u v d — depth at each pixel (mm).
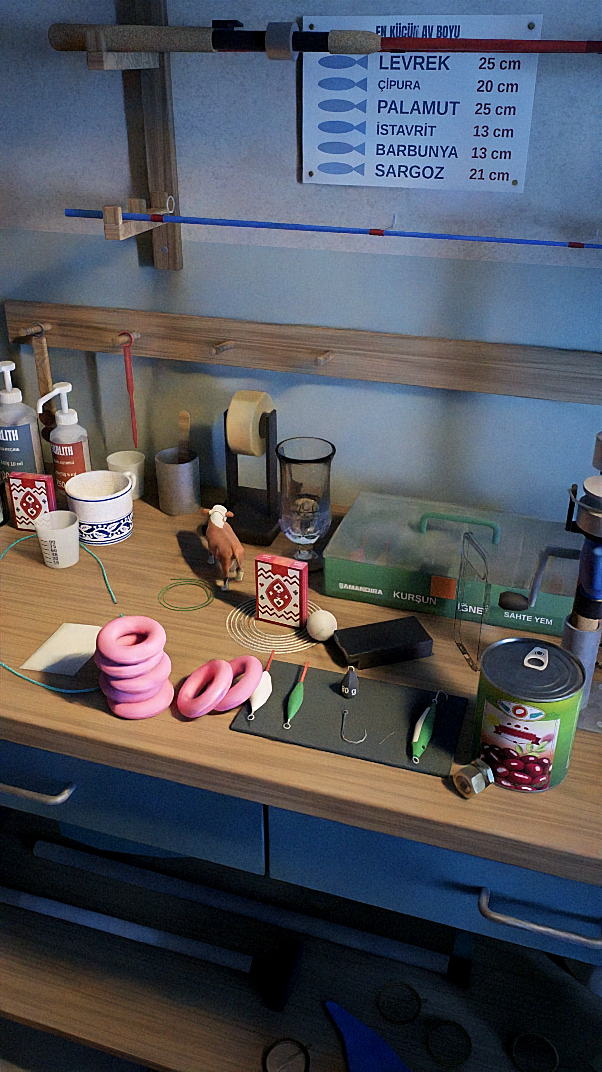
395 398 1349
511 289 1224
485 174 1160
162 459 1427
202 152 1269
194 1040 1347
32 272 1443
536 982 1431
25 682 1049
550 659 900
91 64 1086
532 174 1150
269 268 1317
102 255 1391
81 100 1289
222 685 970
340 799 894
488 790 898
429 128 1156
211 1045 1340
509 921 887
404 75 1137
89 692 1033
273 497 1369
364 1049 1328
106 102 1279
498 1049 1336
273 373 1393
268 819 978
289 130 1218
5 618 1166
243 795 935
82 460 1457
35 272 1441
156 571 1271
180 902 1564
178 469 1380
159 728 979
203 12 1183
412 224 1225
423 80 1133
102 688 988
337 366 1330
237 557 1190
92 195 1350
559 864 844
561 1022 1373
